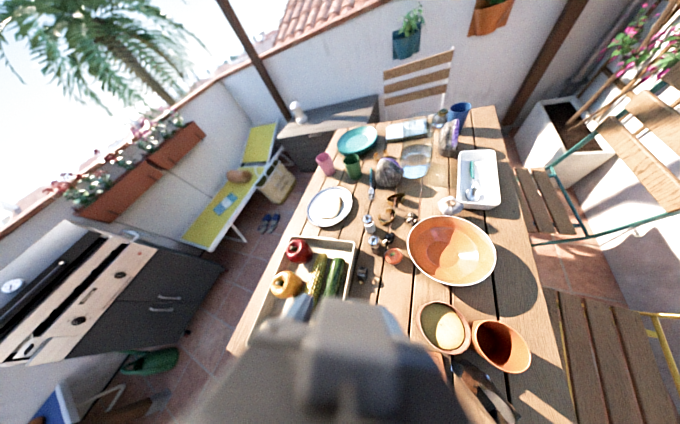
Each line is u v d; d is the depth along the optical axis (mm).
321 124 1534
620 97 788
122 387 1294
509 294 353
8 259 978
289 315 105
